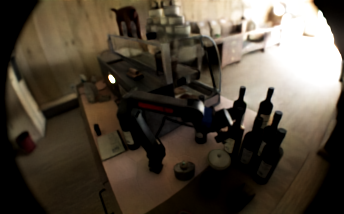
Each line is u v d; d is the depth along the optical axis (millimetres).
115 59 1246
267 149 538
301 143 774
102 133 999
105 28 2523
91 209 1206
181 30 764
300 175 1284
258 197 575
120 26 1134
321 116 1933
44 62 2168
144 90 747
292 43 5771
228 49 3556
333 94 2369
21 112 1745
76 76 2559
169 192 637
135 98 495
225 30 3461
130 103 509
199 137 825
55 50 2201
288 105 2240
